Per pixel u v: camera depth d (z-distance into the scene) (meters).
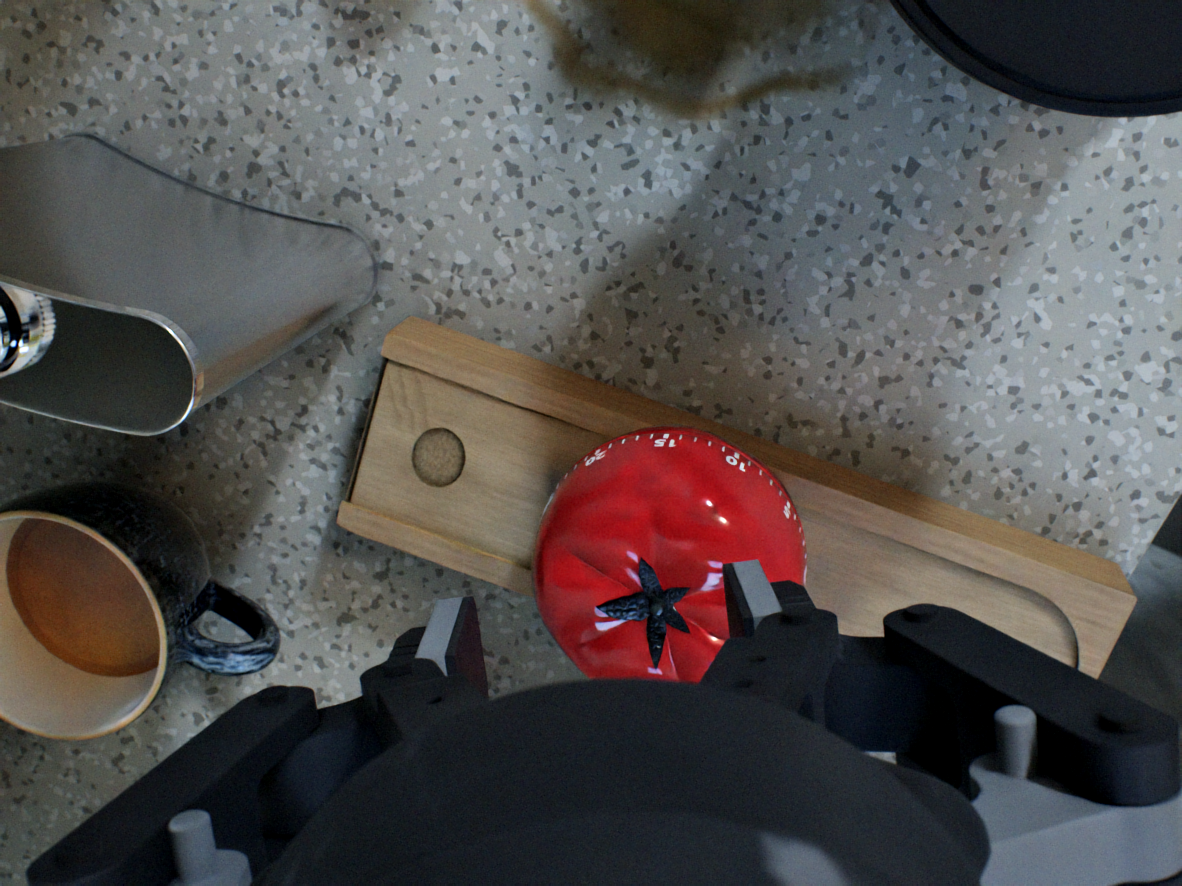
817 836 0.095
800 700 0.174
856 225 0.334
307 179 0.351
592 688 0.117
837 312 0.342
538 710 0.114
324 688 0.398
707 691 0.119
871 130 0.327
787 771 0.105
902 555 0.339
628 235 0.344
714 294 0.345
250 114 0.348
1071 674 0.172
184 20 0.343
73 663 0.374
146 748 0.414
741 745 0.108
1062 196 0.325
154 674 0.367
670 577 0.296
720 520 0.289
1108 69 0.224
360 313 0.360
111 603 0.367
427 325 0.354
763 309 0.344
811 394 0.349
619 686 0.118
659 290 0.347
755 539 0.292
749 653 0.181
